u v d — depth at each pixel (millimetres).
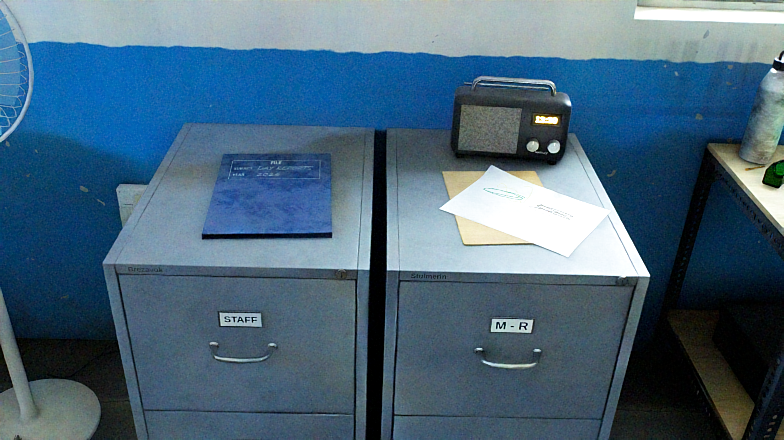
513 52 1745
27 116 1824
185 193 1519
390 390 1451
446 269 1312
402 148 1737
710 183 1806
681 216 1977
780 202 1566
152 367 1419
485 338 1385
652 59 1755
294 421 1494
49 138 1854
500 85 1664
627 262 1350
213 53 1744
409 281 1319
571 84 1786
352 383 1442
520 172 1641
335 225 1429
